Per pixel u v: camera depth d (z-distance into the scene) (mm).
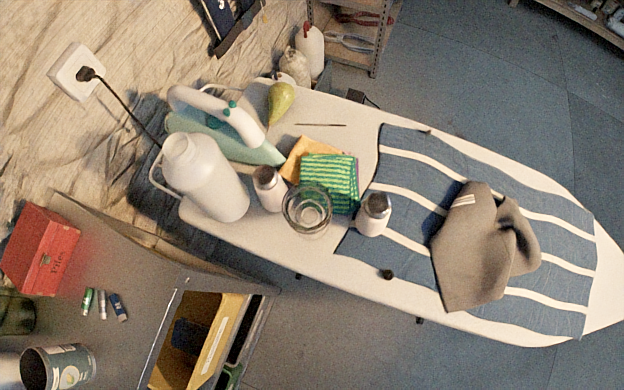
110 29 468
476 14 1977
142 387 358
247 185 541
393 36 1860
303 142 541
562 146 1527
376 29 1751
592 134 1558
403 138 564
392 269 478
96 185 589
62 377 281
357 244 496
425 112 1622
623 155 1496
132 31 525
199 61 802
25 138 375
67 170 494
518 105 1639
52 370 267
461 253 476
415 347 1196
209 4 642
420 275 470
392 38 1852
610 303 422
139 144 693
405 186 529
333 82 1715
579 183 1435
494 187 522
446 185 527
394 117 583
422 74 1728
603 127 1580
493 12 1998
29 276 333
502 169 536
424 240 493
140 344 370
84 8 388
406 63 1763
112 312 387
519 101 1651
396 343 1208
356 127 577
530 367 1110
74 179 519
